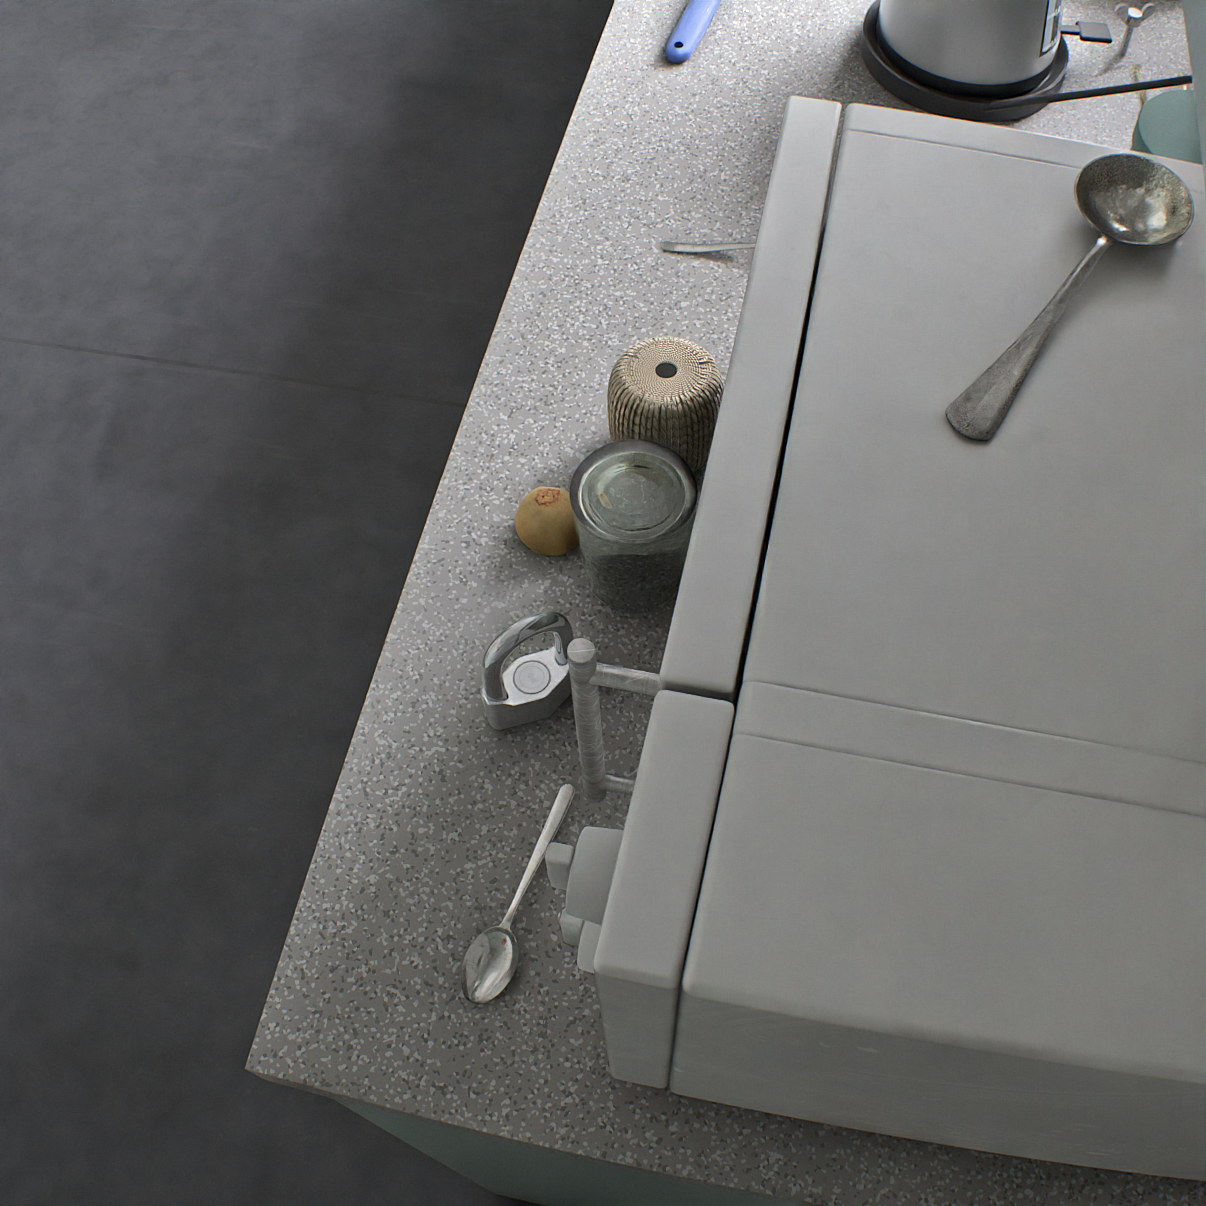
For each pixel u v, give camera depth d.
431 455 1.995
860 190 0.610
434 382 2.067
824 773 0.463
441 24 2.546
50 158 2.407
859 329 0.565
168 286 2.207
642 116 1.037
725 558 0.512
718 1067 0.545
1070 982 0.420
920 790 0.458
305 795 1.723
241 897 1.654
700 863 0.451
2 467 2.026
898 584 0.500
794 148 0.629
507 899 0.718
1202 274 0.577
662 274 0.947
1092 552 0.504
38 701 1.809
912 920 0.434
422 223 2.251
